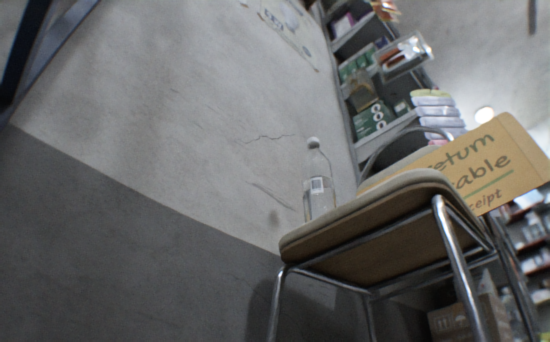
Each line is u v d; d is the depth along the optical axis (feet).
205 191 2.374
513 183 2.160
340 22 6.978
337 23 7.048
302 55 5.277
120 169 1.904
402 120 4.469
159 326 1.638
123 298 1.563
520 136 2.344
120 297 1.553
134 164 2.000
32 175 1.459
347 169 4.527
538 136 14.638
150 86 2.402
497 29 11.263
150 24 2.713
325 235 2.073
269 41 4.529
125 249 1.703
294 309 2.498
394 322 3.635
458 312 3.739
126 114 2.115
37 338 1.157
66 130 1.716
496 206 2.169
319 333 2.578
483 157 2.541
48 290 1.293
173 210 2.081
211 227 2.263
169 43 2.805
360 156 4.755
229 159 2.740
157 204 2.006
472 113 14.831
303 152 3.774
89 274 1.484
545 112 14.503
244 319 2.095
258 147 3.139
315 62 5.615
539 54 11.973
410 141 4.910
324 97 5.137
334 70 6.188
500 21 10.978
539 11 10.435
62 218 1.499
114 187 1.820
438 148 3.070
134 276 1.670
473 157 2.631
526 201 12.989
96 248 1.575
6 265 1.192
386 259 2.422
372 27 6.458
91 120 1.879
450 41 11.857
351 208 1.945
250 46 4.000
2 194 1.301
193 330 1.780
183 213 2.133
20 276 1.221
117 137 1.983
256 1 4.919
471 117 15.039
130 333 1.499
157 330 1.618
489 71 12.869
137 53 2.439
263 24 4.668
